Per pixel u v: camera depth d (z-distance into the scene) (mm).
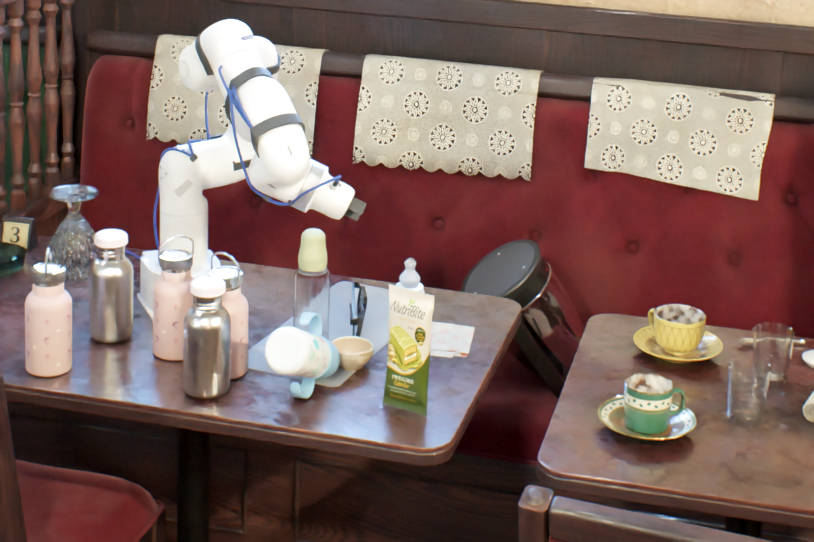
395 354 2504
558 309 3066
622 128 3291
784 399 2603
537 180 3331
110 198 3566
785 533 2887
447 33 3458
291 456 3100
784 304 3233
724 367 2712
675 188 3274
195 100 3498
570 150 3315
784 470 2377
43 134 3613
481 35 3440
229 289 2576
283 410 2505
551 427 2482
